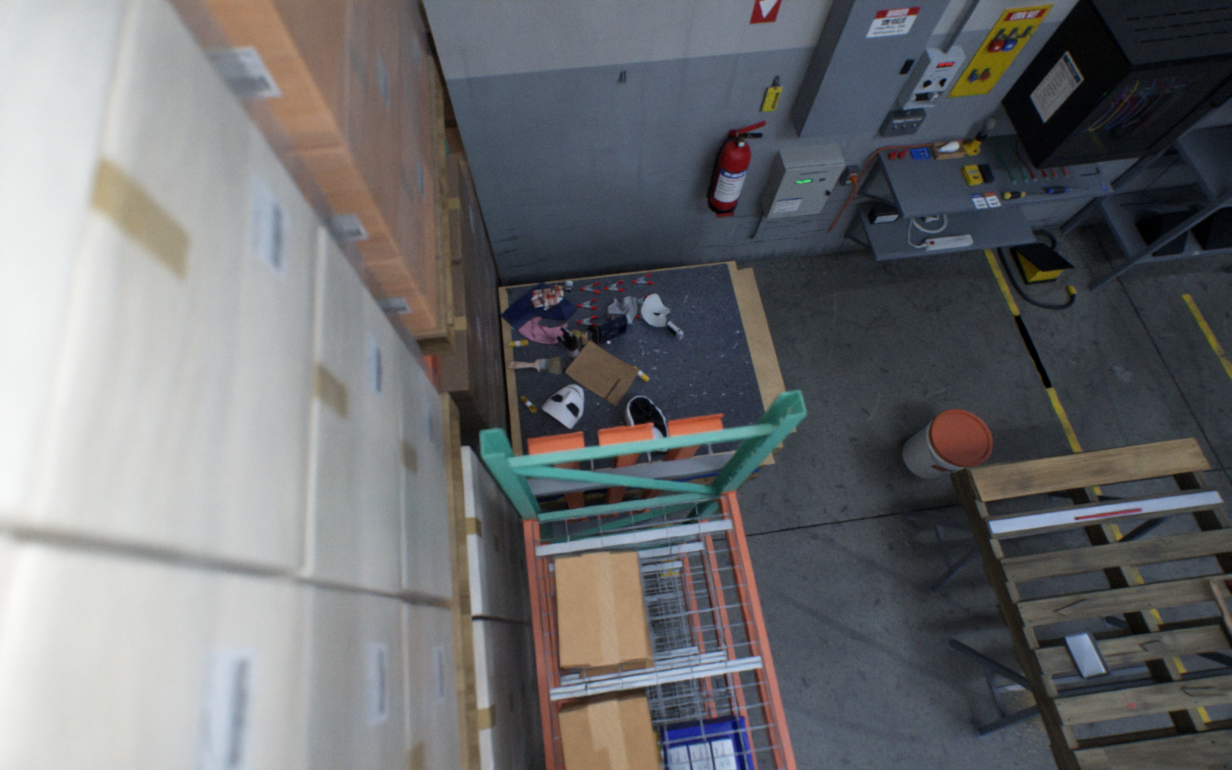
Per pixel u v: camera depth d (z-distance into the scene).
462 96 2.327
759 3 2.139
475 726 1.293
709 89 2.463
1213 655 2.514
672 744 1.874
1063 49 2.416
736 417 2.717
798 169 2.806
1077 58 2.361
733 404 2.740
